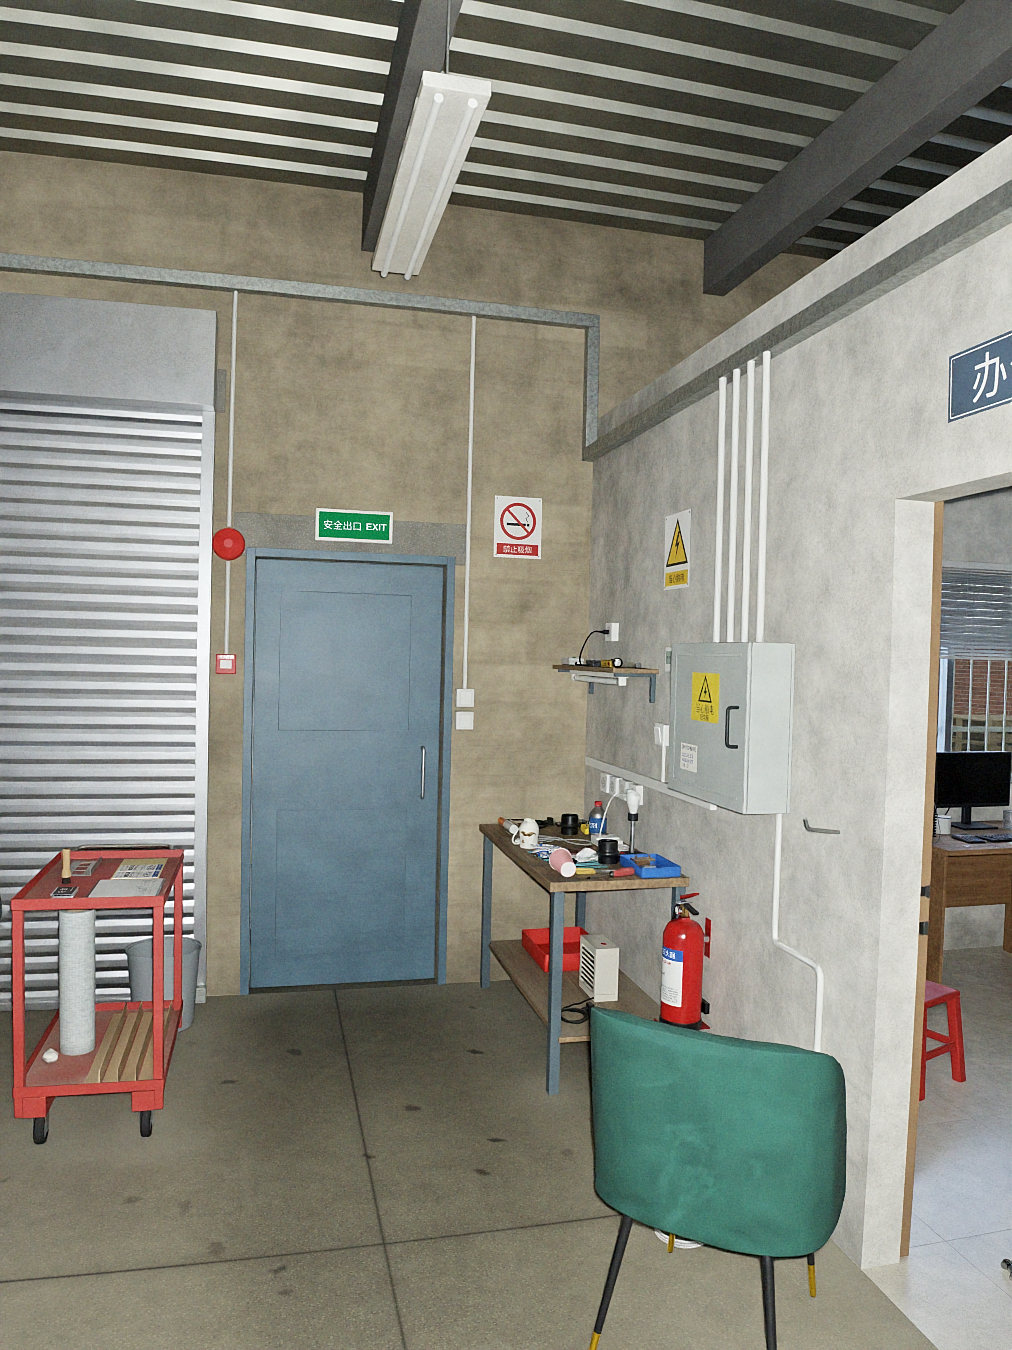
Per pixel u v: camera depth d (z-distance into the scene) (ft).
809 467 9.190
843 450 8.634
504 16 10.307
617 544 14.326
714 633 10.688
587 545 15.514
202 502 13.781
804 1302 7.616
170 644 13.894
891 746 7.951
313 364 14.381
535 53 11.067
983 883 17.120
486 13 10.259
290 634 14.596
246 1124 10.397
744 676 9.323
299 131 12.725
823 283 8.970
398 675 15.015
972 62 9.573
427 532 14.857
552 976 11.294
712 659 10.010
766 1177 6.248
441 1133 10.343
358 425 14.571
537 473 15.277
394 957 15.138
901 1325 7.328
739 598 10.547
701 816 11.372
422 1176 9.457
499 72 11.307
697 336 15.880
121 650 13.714
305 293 14.129
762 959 9.883
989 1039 13.185
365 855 14.969
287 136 12.857
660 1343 7.127
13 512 13.341
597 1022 6.850
